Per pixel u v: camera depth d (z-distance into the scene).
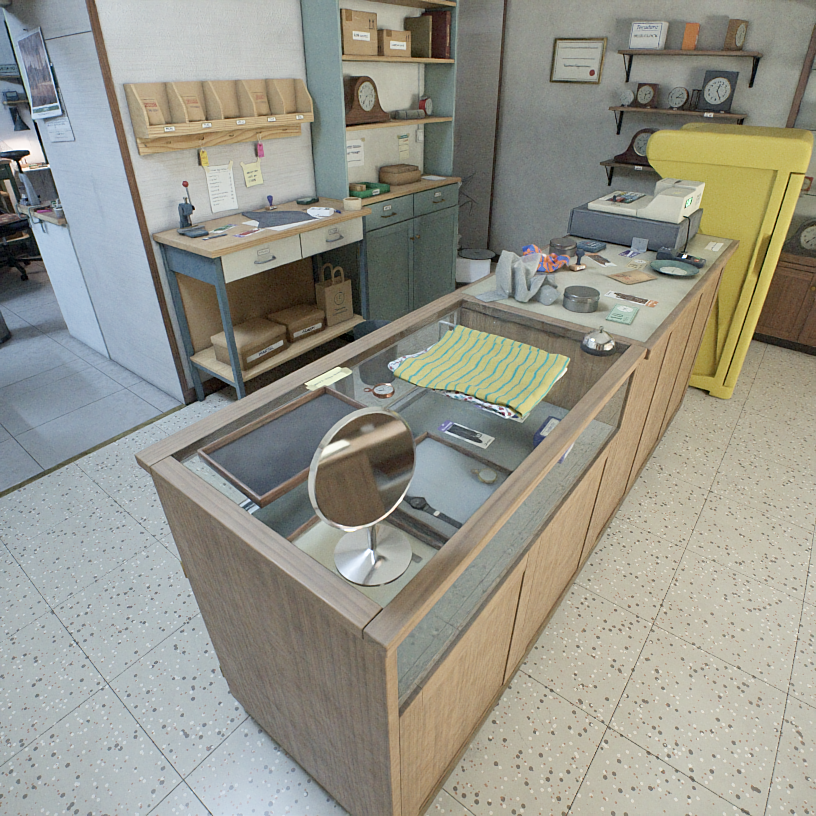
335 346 3.343
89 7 1.822
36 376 3.025
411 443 0.689
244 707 1.344
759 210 2.333
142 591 1.757
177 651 1.572
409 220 3.240
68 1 1.876
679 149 2.402
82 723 1.380
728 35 2.947
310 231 2.461
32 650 1.560
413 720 0.842
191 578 1.097
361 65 2.904
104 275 2.725
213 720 1.399
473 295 1.587
